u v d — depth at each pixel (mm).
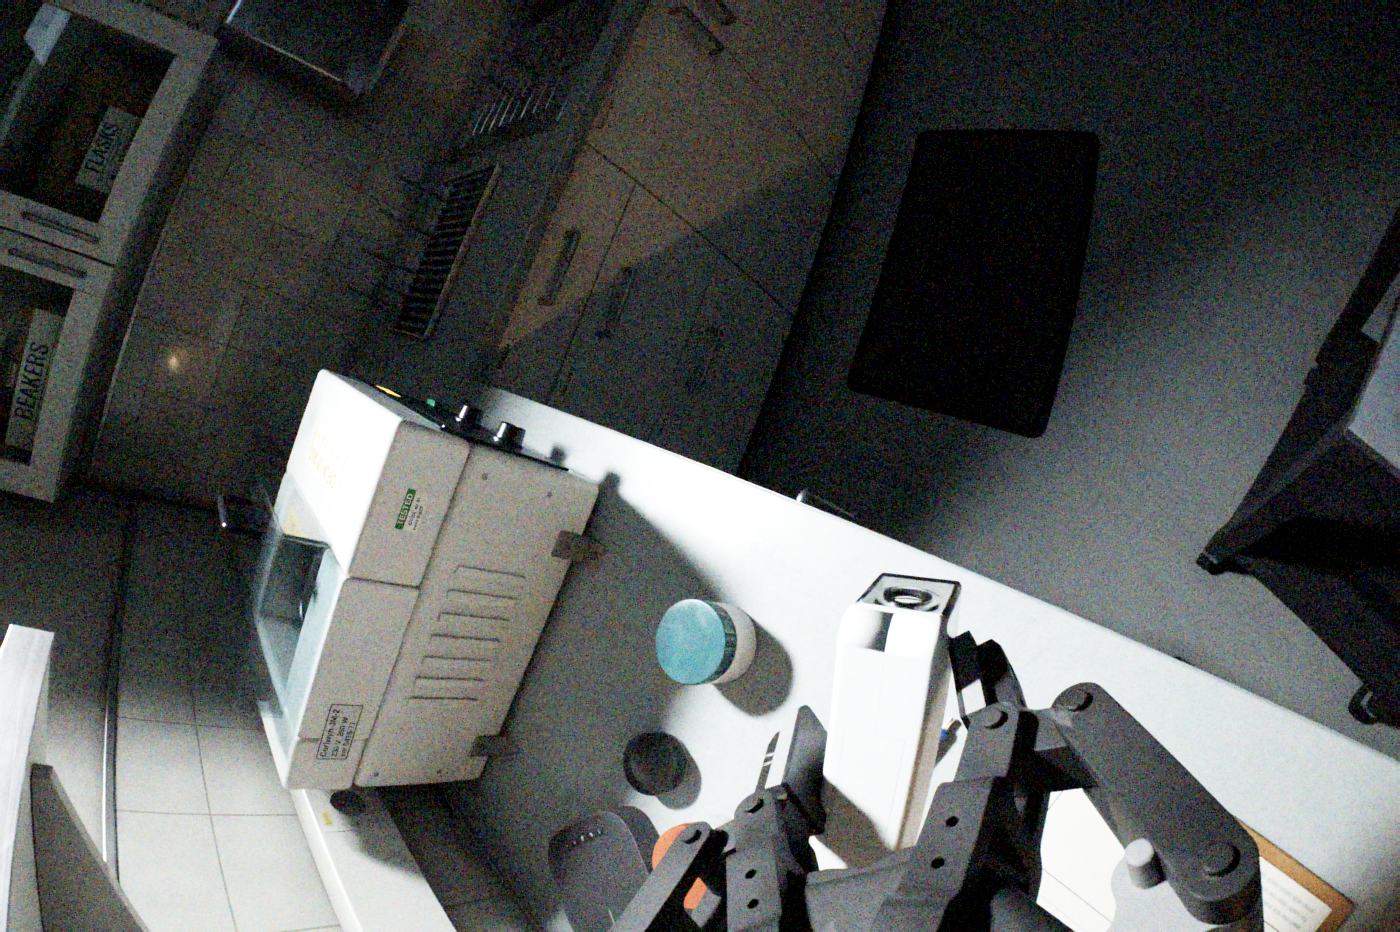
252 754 596
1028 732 91
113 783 441
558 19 1057
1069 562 866
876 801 127
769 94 1106
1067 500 893
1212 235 697
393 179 1284
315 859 481
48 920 220
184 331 1120
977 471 1051
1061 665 265
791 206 1243
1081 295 924
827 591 401
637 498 569
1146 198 813
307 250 1225
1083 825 220
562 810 532
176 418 1160
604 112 901
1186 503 707
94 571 794
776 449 1454
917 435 1173
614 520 585
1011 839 76
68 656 584
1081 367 910
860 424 1289
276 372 1268
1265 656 532
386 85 1194
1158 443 767
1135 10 794
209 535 1131
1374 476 183
